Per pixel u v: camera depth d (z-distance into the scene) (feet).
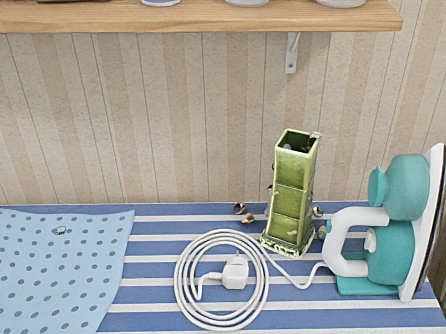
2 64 2.601
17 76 2.648
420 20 2.491
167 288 2.533
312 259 2.694
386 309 2.430
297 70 2.658
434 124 2.903
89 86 2.695
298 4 2.113
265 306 2.443
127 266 2.652
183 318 2.386
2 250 2.740
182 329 2.336
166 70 2.642
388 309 2.430
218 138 2.937
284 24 1.981
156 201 3.256
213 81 2.691
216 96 2.752
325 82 2.708
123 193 3.204
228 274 2.470
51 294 2.496
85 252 2.729
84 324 2.350
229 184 3.173
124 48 2.557
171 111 2.809
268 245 2.753
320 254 2.724
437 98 2.789
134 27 1.976
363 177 3.157
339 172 3.126
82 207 3.037
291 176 2.417
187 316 2.377
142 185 3.163
